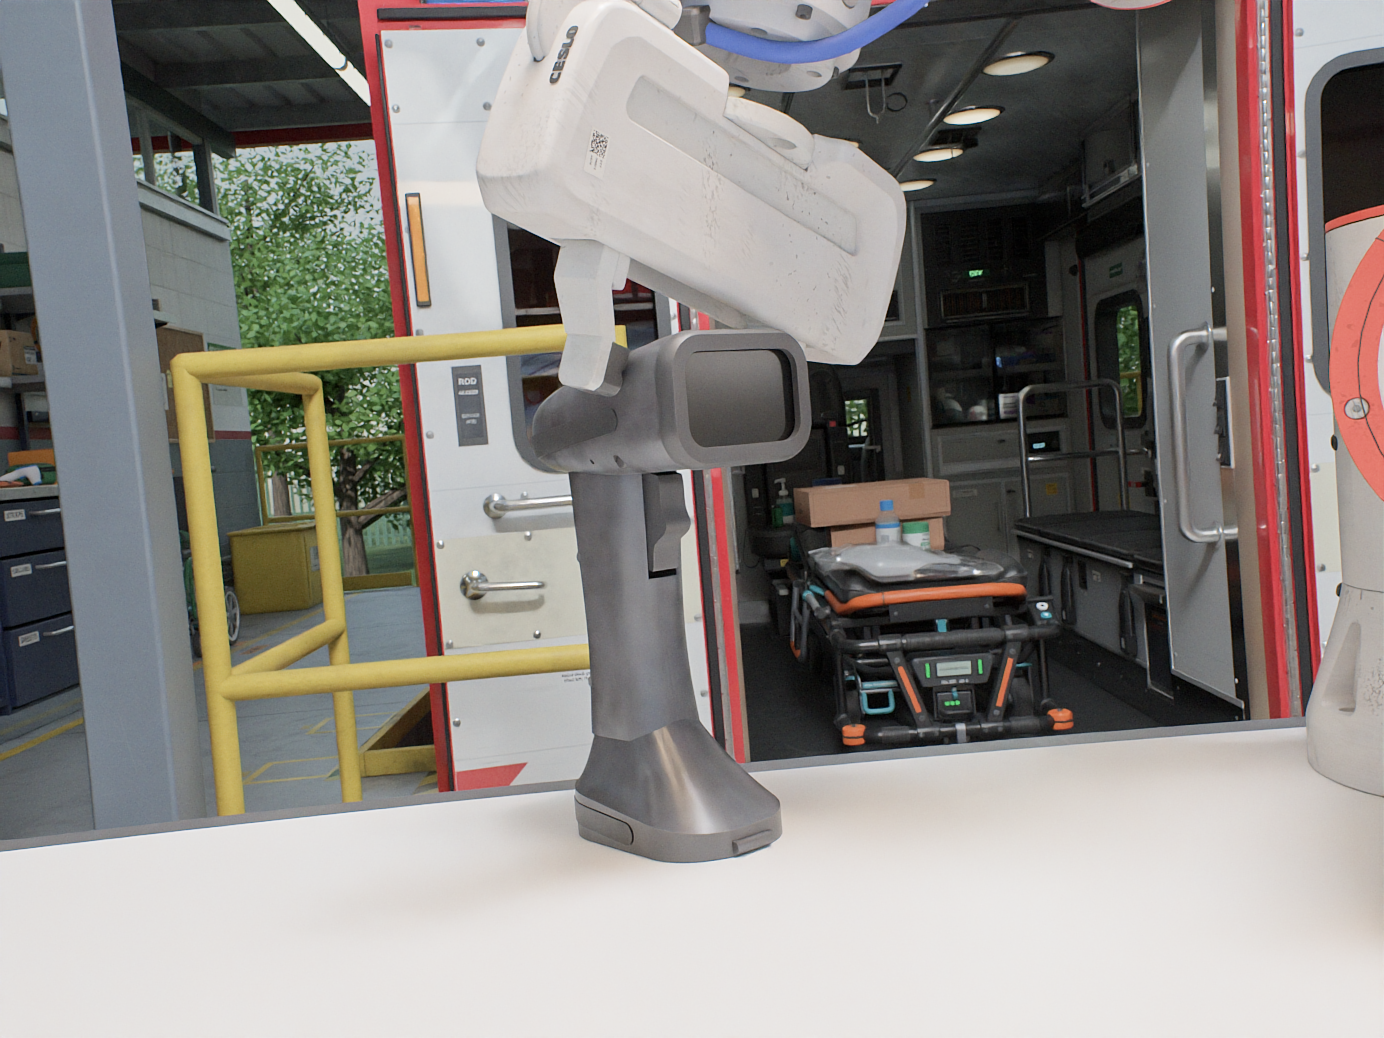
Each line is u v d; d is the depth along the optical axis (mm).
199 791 2133
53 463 5966
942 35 3642
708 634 2902
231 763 2168
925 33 3608
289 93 9616
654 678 526
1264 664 3007
